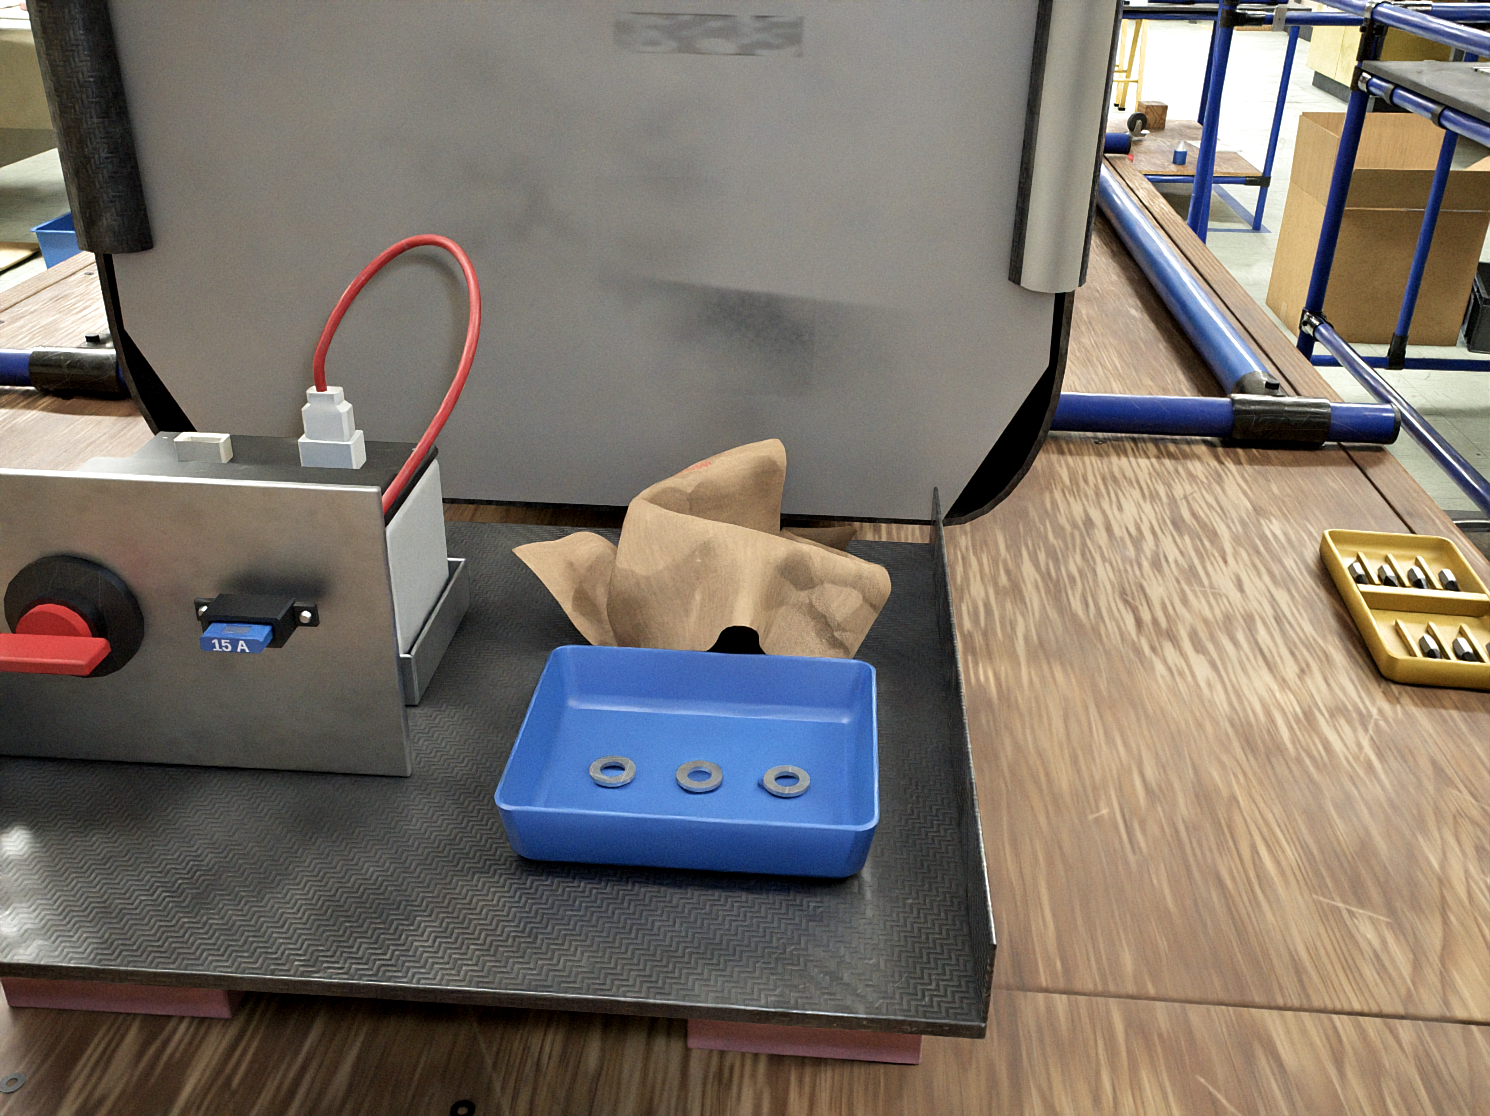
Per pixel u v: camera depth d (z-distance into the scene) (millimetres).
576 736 497
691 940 409
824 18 575
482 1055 473
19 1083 461
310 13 590
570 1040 480
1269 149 4791
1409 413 1915
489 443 674
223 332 658
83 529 443
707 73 588
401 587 510
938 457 659
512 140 607
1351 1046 484
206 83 606
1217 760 635
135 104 613
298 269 641
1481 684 688
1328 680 698
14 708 477
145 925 412
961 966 401
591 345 647
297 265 640
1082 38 551
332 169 619
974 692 682
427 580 543
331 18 590
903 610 589
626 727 502
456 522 659
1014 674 697
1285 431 958
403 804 465
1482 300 3713
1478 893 557
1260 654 720
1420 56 6948
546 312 641
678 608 527
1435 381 3519
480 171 614
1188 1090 465
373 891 426
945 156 596
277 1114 451
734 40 581
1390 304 3733
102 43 594
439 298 642
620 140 603
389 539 494
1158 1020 493
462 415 668
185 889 426
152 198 631
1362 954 525
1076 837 583
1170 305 1220
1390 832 590
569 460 675
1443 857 576
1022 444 676
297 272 642
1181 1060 477
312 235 633
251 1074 465
